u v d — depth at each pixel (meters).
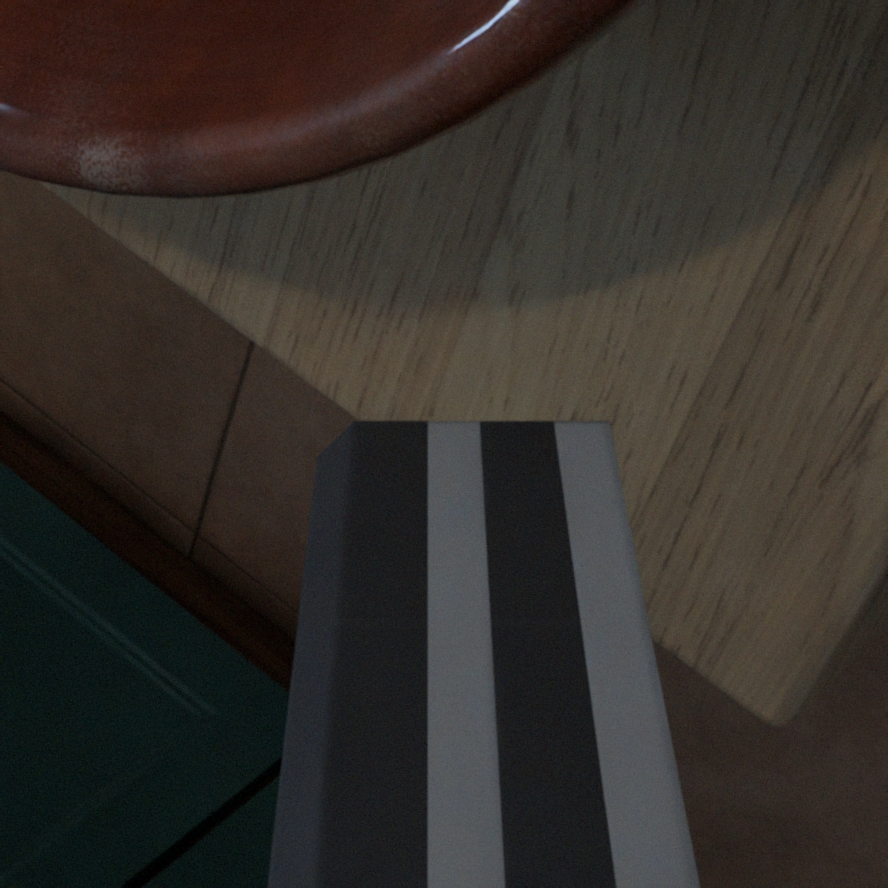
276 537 1.935
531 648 0.098
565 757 0.090
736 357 0.492
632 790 0.087
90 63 0.468
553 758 0.090
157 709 1.814
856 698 1.629
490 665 0.097
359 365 0.563
